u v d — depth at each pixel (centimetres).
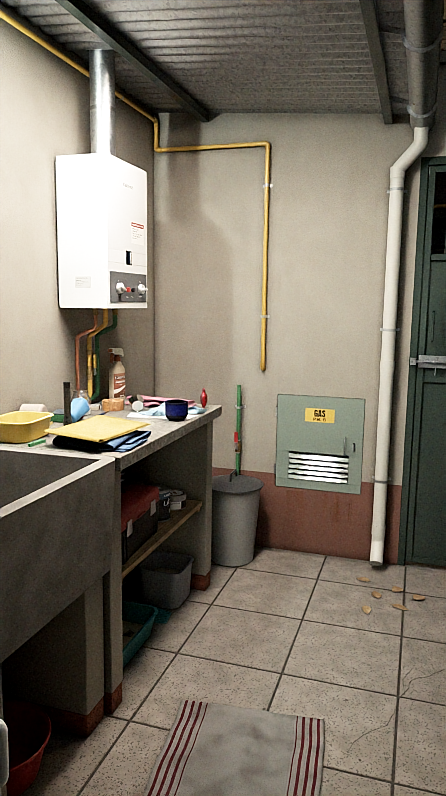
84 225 239.2
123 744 186.4
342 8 188.8
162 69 255.7
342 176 299.6
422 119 264.5
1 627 136.2
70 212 240.3
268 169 307.0
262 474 332.8
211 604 273.9
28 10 211.3
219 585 291.7
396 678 221.2
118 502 194.3
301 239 309.6
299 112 299.6
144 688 213.4
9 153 214.3
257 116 307.8
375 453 313.2
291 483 328.3
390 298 293.1
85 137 260.8
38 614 150.0
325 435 319.2
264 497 334.3
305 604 274.5
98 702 194.4
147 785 170.1
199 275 328.2
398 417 307.3
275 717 198.7
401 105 277.5
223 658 232.1
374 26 188.0
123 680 217.8
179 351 337.6
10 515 135.5
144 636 239.4
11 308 220.3
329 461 327.5
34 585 147.1
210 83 271.3
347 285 306.0
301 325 315.6
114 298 244.5
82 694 186.8
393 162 291.9
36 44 225.2
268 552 331.0
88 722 188.7
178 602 269.0
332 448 319.1
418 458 308.5
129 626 248.6
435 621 261.4
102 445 193.7
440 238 426.7
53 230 242.4
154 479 285.2
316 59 230.0
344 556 325.3
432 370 300.8
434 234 427.5
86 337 271.1
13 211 218.2
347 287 306.1
